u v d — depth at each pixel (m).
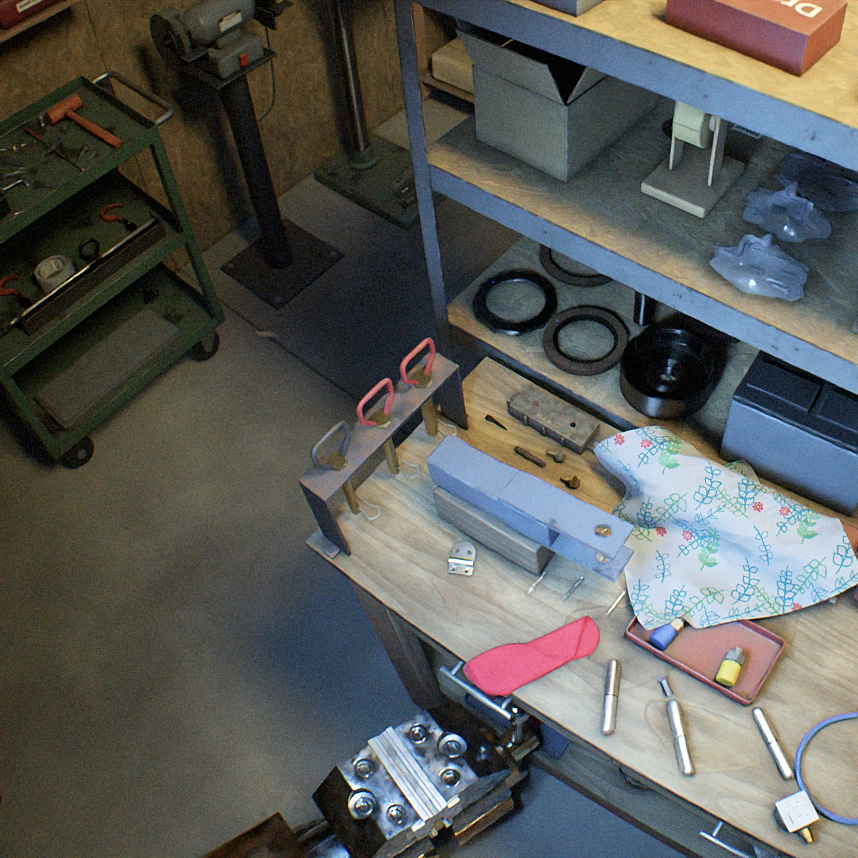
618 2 1.159
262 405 2.521
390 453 1.333
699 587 1.270
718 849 1.529
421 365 1.381
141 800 1.567
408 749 1.340
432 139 3.631
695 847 1.531
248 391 2.556
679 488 1.330
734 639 1.225
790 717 1.131
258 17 2.500
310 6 3.057
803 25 1.019
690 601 1.258
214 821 1.567
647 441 1.379
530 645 1.192
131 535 2.111
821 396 1.378
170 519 2.172
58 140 2.049
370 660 1.946
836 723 1.124
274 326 2.773
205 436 2.405
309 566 2.128
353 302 2.891
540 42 1.151
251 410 2.501
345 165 3.382
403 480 1.406
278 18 2.939
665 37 1.093
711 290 1.256
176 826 1.539
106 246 2.282
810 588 1.236
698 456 1.371
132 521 2.146
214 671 1.856
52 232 2.303
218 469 2.323
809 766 1.072
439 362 1.389
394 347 2.755
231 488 2.281
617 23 1.114
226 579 2.060
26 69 2.113
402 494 1.384
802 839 0.979
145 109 2.556
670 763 1.071
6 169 1.970
